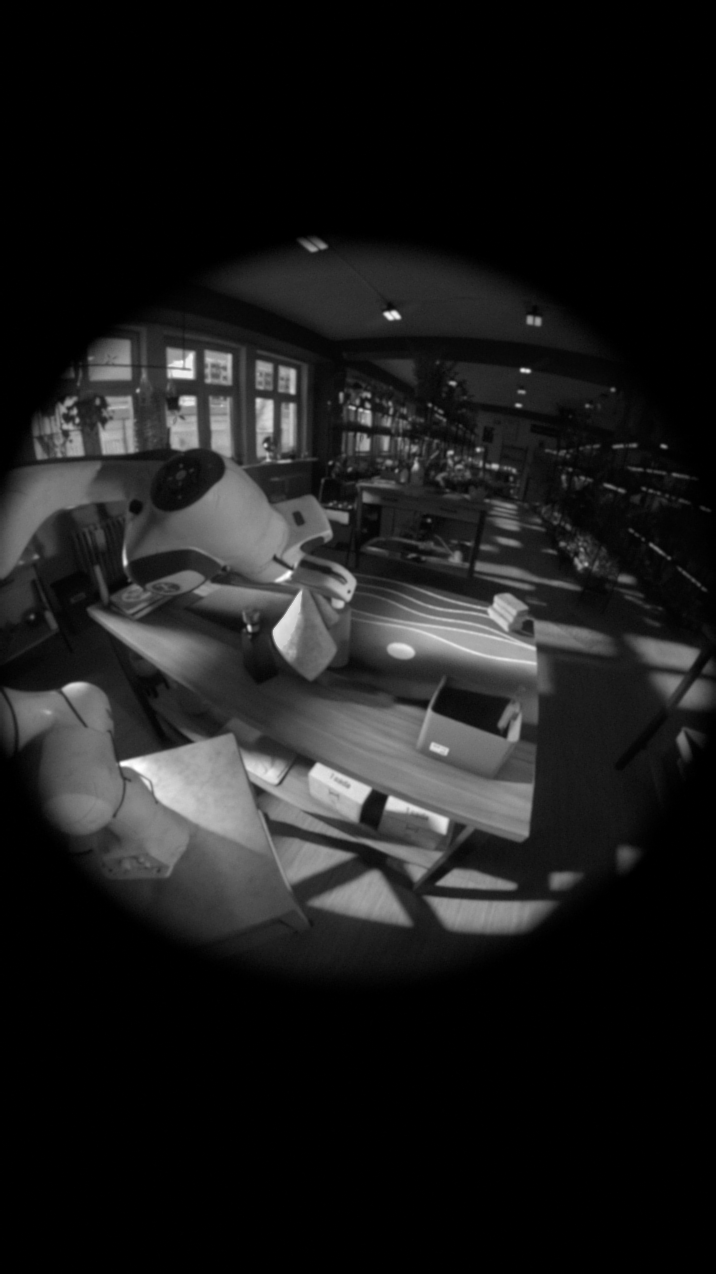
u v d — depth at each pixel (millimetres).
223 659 785
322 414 4570
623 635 2411
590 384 3508
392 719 654
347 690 724
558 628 2456
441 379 2951
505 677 778
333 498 5352
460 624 994
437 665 813
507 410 7640
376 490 2676
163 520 231
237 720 1272
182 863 477
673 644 2308
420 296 2164
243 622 936
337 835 1056
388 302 2371
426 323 2833
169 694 1356
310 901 829
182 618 936
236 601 1042
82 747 303
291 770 1098
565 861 899
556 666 2004
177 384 2577
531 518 6703
